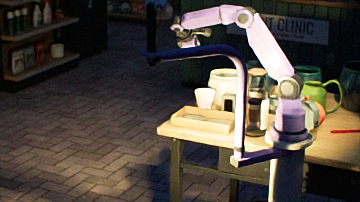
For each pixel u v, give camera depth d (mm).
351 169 2380
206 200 3981
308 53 5516
